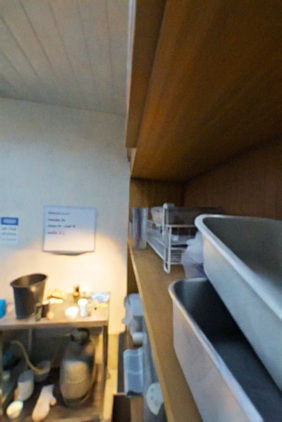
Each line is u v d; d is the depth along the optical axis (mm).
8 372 1666
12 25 1161
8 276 1957
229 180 712
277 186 491
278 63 267
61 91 1781
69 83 1663
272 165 509
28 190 1976
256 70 281
